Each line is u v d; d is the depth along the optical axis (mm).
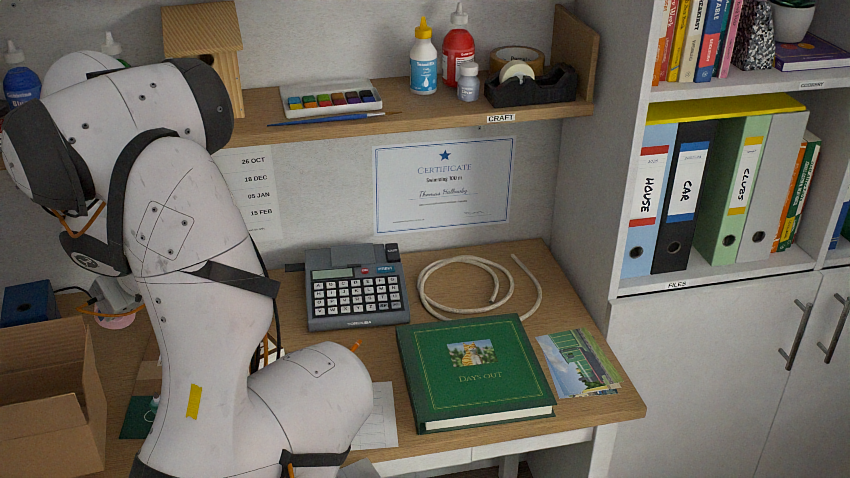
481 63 1489
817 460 1860
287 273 1601
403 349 1360
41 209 1456
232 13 1270
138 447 1207
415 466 1292
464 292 1549
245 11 1343
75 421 1096
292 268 1538
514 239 1729
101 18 1297
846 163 1404
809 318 1574
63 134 679
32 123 675
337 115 1315
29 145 670
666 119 1301
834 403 1750
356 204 1596
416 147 1555
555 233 1691
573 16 1389
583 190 1507
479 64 1489
